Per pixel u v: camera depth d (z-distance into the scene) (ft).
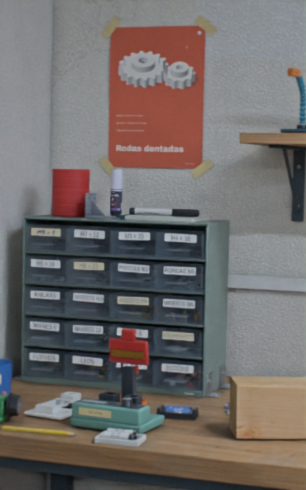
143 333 7.042
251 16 7.537
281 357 7.607
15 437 5.873
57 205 7.341
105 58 7.891
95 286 7.156
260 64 7.536
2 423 6.153
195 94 7.679
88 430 6.041
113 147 7.897
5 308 7.470
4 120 7.337
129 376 6.221
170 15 7.719
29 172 7.732
